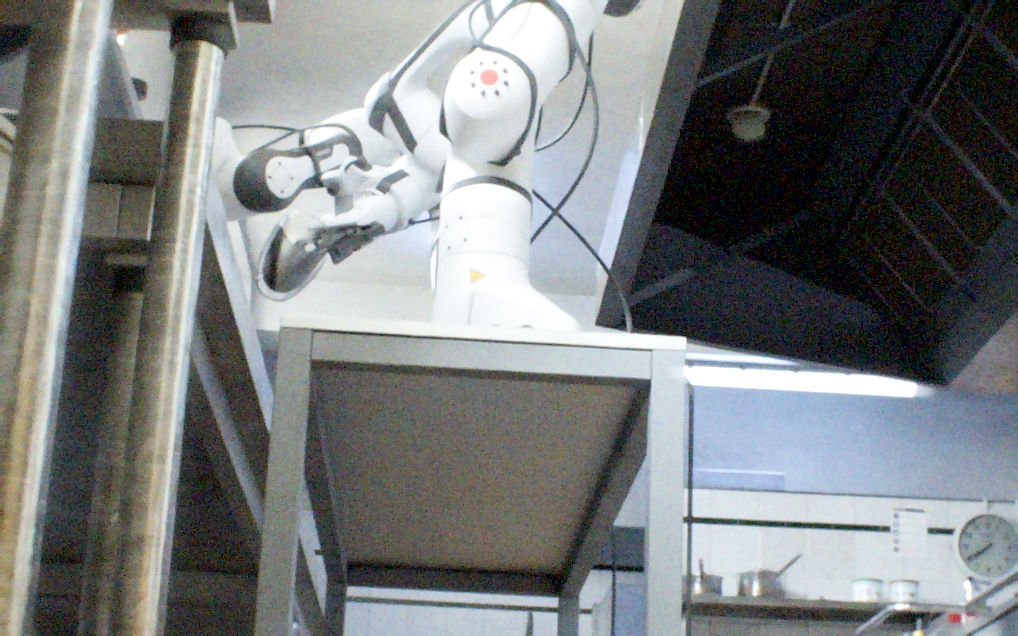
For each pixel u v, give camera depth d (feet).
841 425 31.941
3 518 3.034
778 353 18.487
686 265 18.749
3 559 3.014
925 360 18.309
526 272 7.058
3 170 3.760
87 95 3.337
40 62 3.324
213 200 5.716
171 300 4.771
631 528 31.091
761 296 18.682
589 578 30.763
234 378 7.172
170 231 4.833
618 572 30.826
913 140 15.868
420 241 26.120
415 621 30.353
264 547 6.067
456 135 7.149
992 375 17.931
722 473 28.403
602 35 20.070
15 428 3.088
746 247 18.410
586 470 8.001
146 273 4.832
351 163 8.525
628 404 7.030
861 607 22.675
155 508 4.590
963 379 18.093
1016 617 11.532
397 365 6.320
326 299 27.700
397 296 27.781
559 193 24.283
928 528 24.082
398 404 7.157
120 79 10.480
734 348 18.387
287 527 6.095
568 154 23.094
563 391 6.904
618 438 7.492
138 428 4.657
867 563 23.878
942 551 23.988
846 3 13.692
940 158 15.651
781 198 18.571
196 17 5.034
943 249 16.607
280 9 19.782
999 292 16.166
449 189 7.195
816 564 23.837
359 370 6.393
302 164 9.216
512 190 7.170
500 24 7.345
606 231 17.658
